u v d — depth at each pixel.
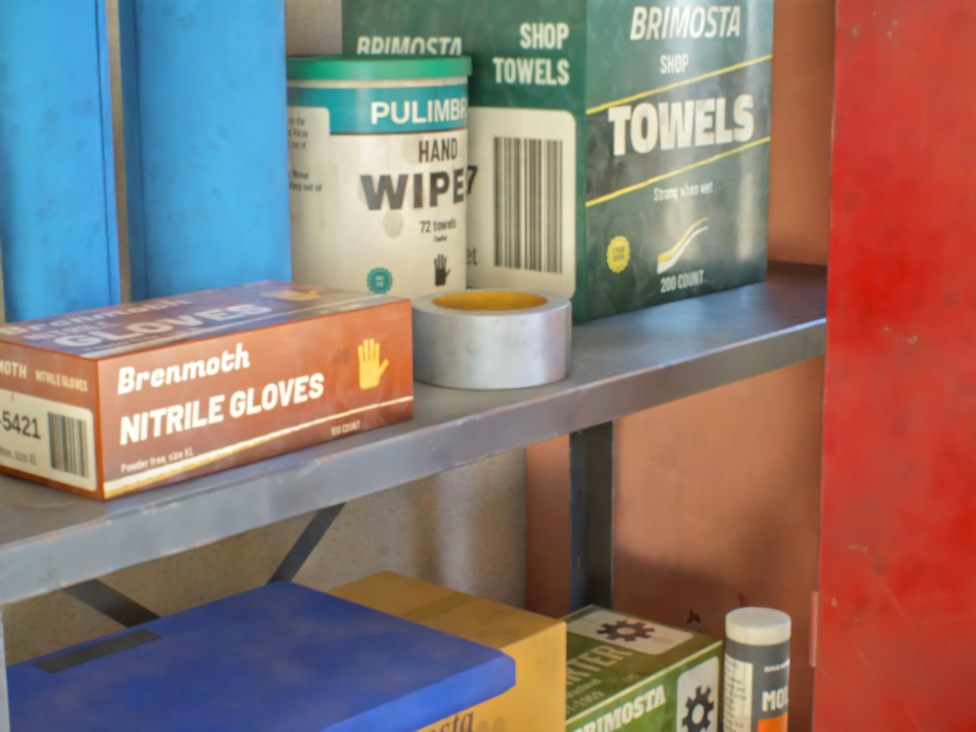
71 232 1.118
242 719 1.177
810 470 1.872
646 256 1.435
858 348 1.256
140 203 1.203
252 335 0.955
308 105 1.292
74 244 1.120
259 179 1.202
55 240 1.115
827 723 1.324
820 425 1.855
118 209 1.616
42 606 1.607
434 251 1.326
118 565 0.874
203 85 1.172
